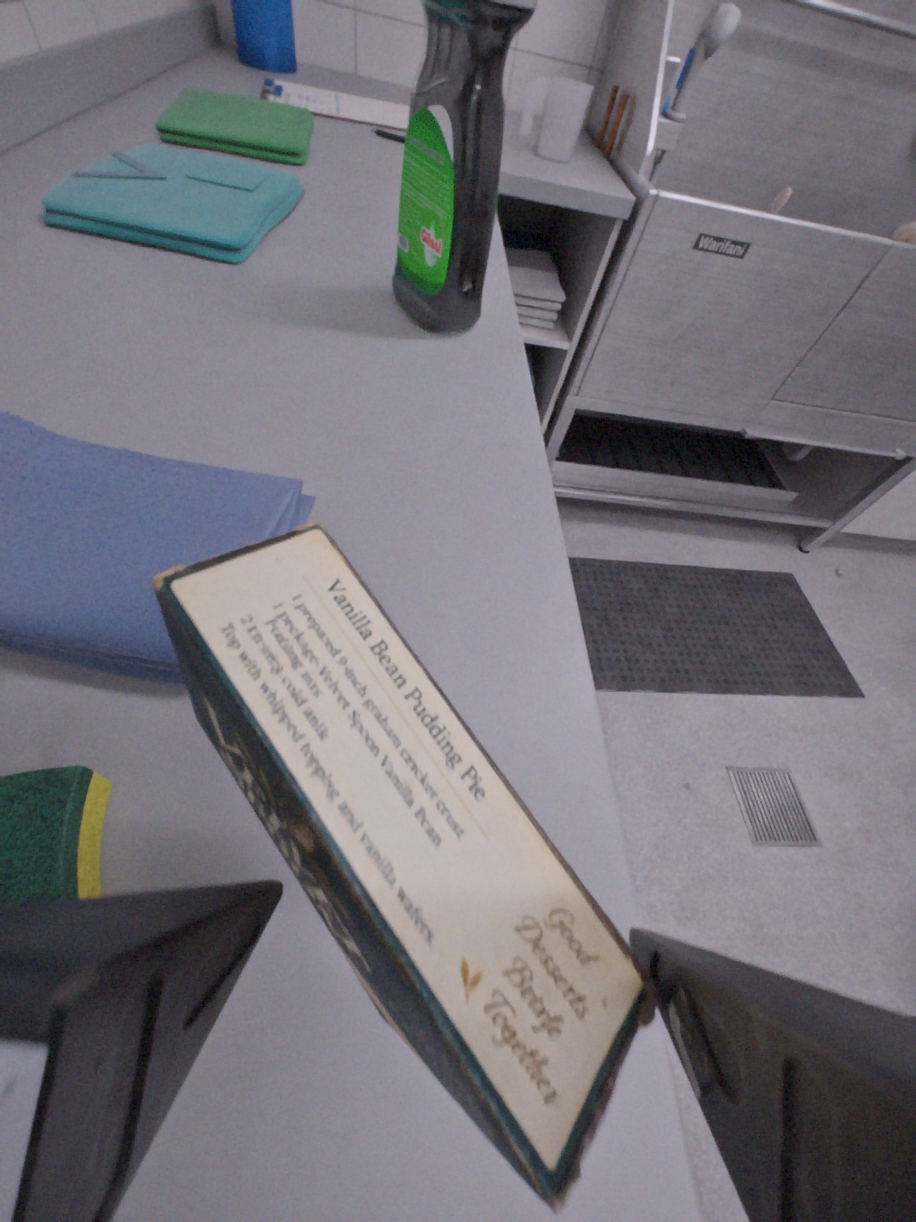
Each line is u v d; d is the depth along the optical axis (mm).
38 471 264
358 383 402
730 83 1161
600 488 1572
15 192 505
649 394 1221
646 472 1594
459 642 270
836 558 1821
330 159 742
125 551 244
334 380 399
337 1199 146
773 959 1004
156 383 359
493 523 330
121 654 221
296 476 326
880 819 1227
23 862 160
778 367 1162
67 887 160
